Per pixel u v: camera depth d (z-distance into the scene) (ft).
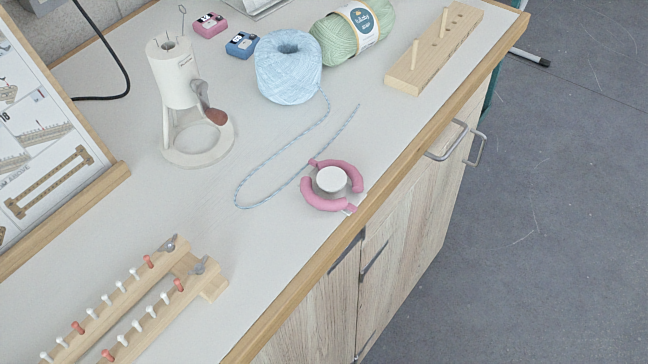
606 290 5.093
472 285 5.167
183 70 2.064
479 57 2.843
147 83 2.766
